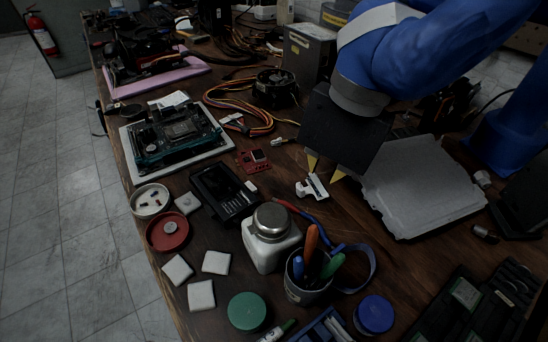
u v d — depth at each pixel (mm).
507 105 448
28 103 2355
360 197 426
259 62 790
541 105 394
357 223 390
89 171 1703
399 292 313
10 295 1089
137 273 1221
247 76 719
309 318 292
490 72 601
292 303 300
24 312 1042
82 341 979
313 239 253
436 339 268
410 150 451
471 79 649
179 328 278
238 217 380
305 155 495
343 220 394
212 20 920
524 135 437
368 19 223
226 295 310
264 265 306
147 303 1121
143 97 636
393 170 416
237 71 742
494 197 430
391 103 646
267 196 423
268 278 328
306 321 290
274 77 597
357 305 285
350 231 380
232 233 373
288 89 582
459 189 393
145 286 1178
